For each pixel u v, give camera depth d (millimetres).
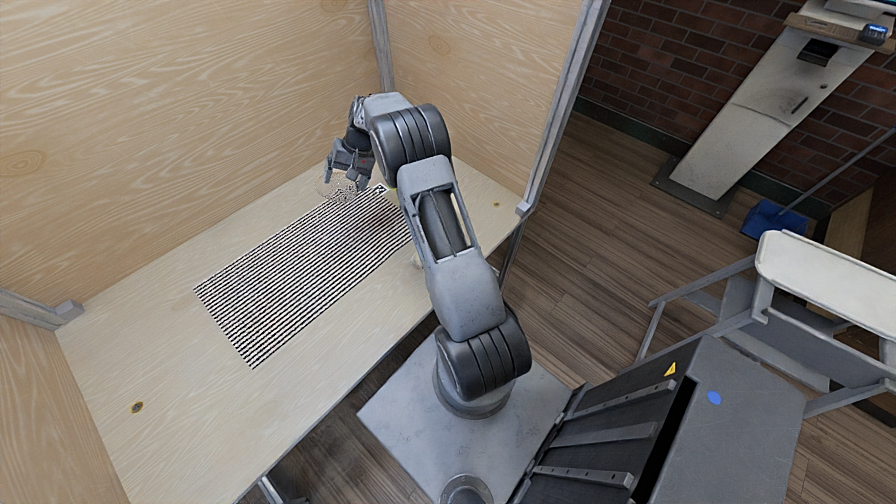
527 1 729
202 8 743
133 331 868
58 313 855
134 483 684
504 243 1959
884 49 1262
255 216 1095
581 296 1768
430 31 970
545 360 1574
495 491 511
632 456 278
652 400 315
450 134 1209
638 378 386
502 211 1122
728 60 1903
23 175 684
